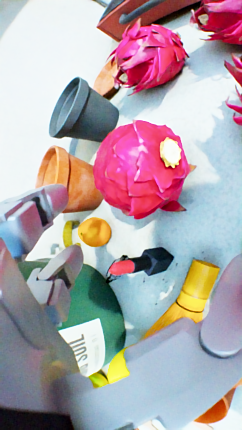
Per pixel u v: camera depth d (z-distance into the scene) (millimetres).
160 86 226
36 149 360
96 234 250
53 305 87
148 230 229
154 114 233
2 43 210
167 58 156
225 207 157
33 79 298
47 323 54
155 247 218
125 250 257
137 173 128
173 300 189
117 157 133
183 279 184
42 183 316
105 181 149
